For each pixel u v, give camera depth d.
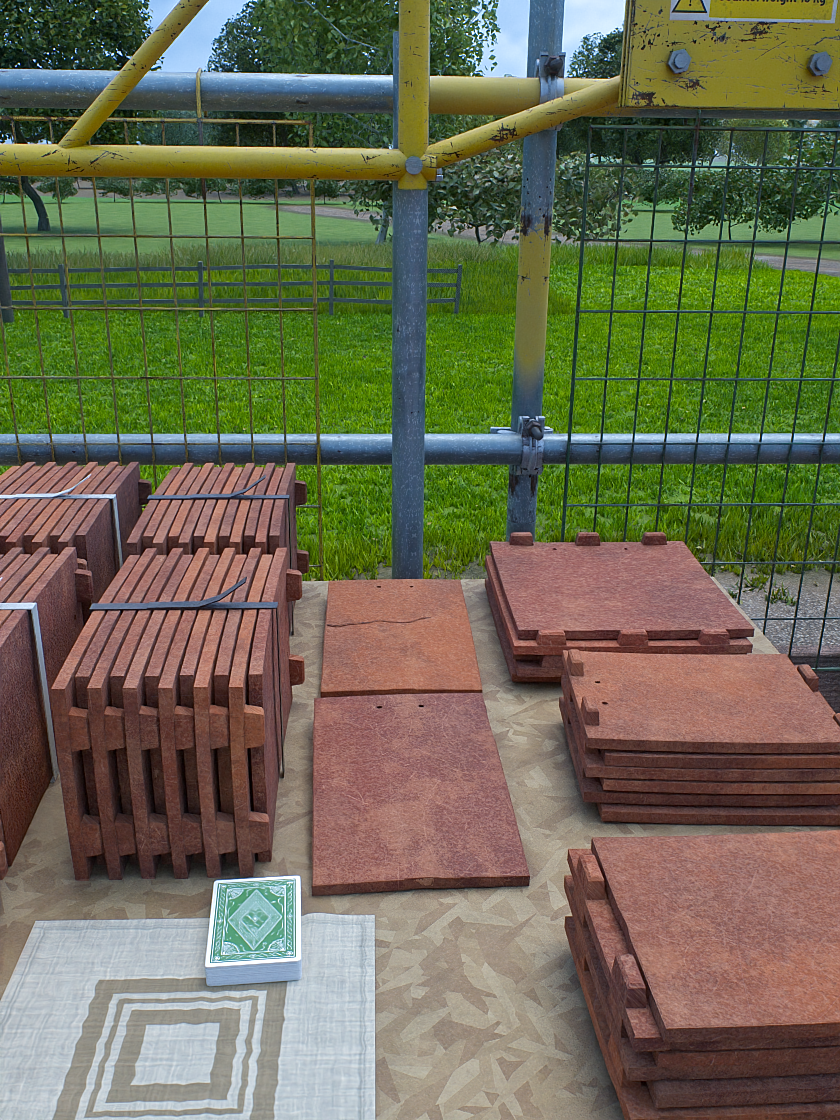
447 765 0.912
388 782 0.887
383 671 1.092
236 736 0.756
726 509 11.116
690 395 16.747
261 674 0.759
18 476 1.212
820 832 0.715
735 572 9.545
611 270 36.673
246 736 0.758
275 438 1.598
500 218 45.149
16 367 18.338
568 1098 0.615
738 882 0.667
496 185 46.649
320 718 0.981
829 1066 0.582
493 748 0.939
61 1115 0.599
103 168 1.312
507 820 0.847
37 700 0.888
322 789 0.879
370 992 0.690
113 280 30.213
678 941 0.615
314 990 0.691
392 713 0.989
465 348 20.695
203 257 35.822
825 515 11.048
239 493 1.143
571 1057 0.644
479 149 1.331
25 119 1.403
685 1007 0.565
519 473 1.648
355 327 23.120
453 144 1.325
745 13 1.239
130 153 1.307
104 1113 0.601
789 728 0.874
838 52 1.260
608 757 0.854
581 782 0.883
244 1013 0.672
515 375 1.642
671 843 0.701
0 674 0.791
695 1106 0.581
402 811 0.852
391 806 0.858
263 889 0.761
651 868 0.676
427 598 1.251
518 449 1.612
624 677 0.959
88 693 0.738
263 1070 0.630
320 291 28.118
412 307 1.454
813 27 1.249
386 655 1.121
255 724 0.755
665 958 0.601
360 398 16.101
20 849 0.829
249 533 1.042
